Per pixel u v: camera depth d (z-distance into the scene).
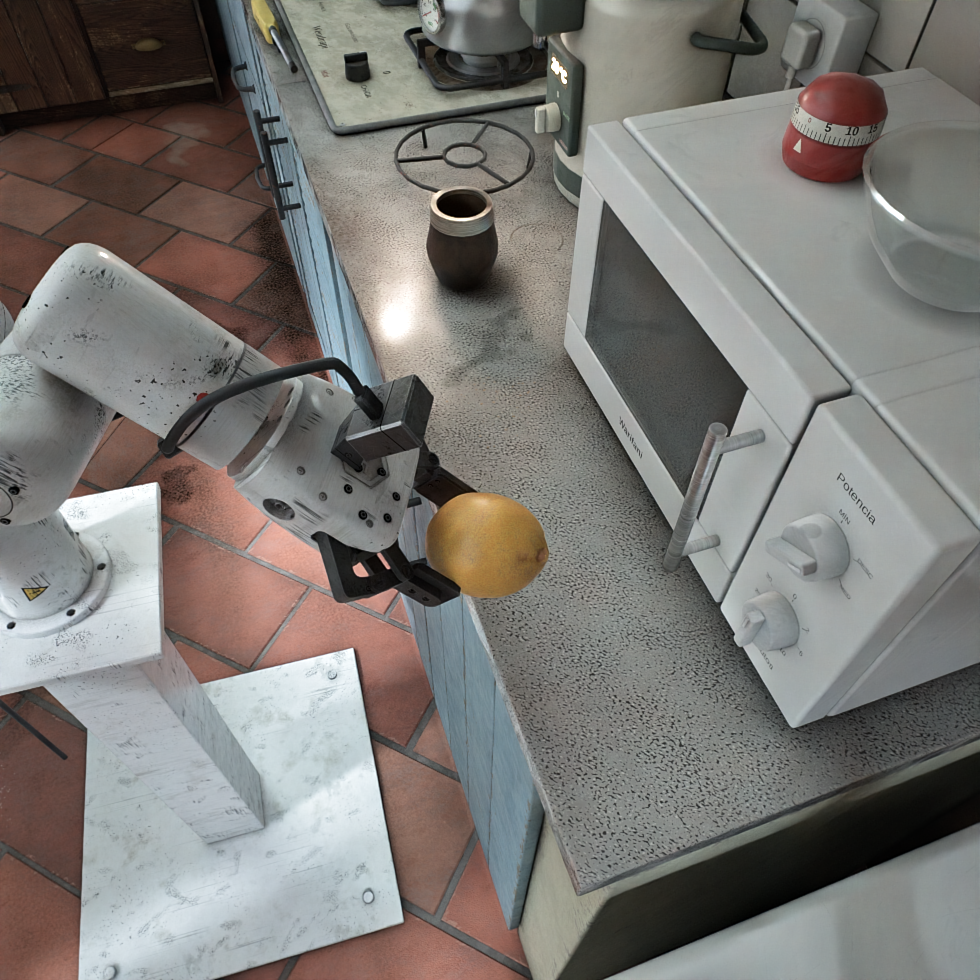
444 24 1.161
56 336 0.414
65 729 1.524
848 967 0.559
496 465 0.770
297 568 1.751
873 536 0.450
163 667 0.982
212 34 3.133
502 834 0.990
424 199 1.046
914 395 0.470
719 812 0.574
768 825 0.609
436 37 1.190
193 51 2.842
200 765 1.131
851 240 0.563
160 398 0.442
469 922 1.330
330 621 1.672
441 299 0.921
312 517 0.486
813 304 0.519
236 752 1.303
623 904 0.677
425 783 1.470
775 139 0.646
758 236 0.564
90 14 2.657
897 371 0.481
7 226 2.519
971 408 0.463
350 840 1.396
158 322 0.434
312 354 2.170
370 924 1.316
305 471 0.479
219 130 2.886
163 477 1.903
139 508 0.872
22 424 0.428
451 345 0.874
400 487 0.526
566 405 0.820
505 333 0.887
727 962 0.560
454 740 1.295
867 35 0.856
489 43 1.169
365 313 0.905
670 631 0.662
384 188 1.060
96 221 2.535
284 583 1.728
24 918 1.327
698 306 0.567
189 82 2.914
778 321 0.512
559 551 0.710
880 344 0.496
